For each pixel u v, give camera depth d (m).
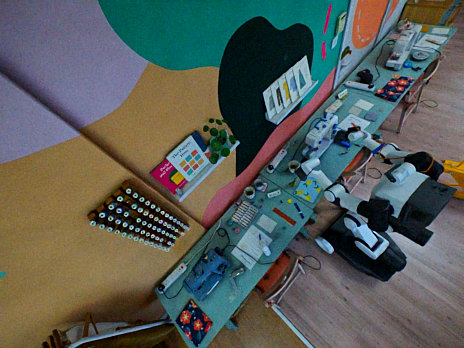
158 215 1.235
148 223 1.155
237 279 1.617
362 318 1.872
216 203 1.851
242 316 2.108
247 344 1.986
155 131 1.029
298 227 1.697
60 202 0.835
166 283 1.705
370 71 2.344
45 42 0.611
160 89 0.934
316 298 2.029
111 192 0.977
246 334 2.026
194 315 1.559
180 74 0.964
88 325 1.184
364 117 2.059
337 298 1.988
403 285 1.914
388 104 2.067
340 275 2.073
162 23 0.801
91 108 0.783
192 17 0.868
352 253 1.995
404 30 2.126
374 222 1.117
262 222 1.791
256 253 1.677
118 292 1.431
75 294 1.157
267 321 2.036
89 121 0.801
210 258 1.466
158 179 1.177
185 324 1.542
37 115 0.646
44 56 0.625
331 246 2.062
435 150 2.450
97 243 1.078
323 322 1.926
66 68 0.674
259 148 1.878
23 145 0.660
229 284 1.614
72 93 0.719
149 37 0.795
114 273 1.297
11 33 0.559
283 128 2.008
